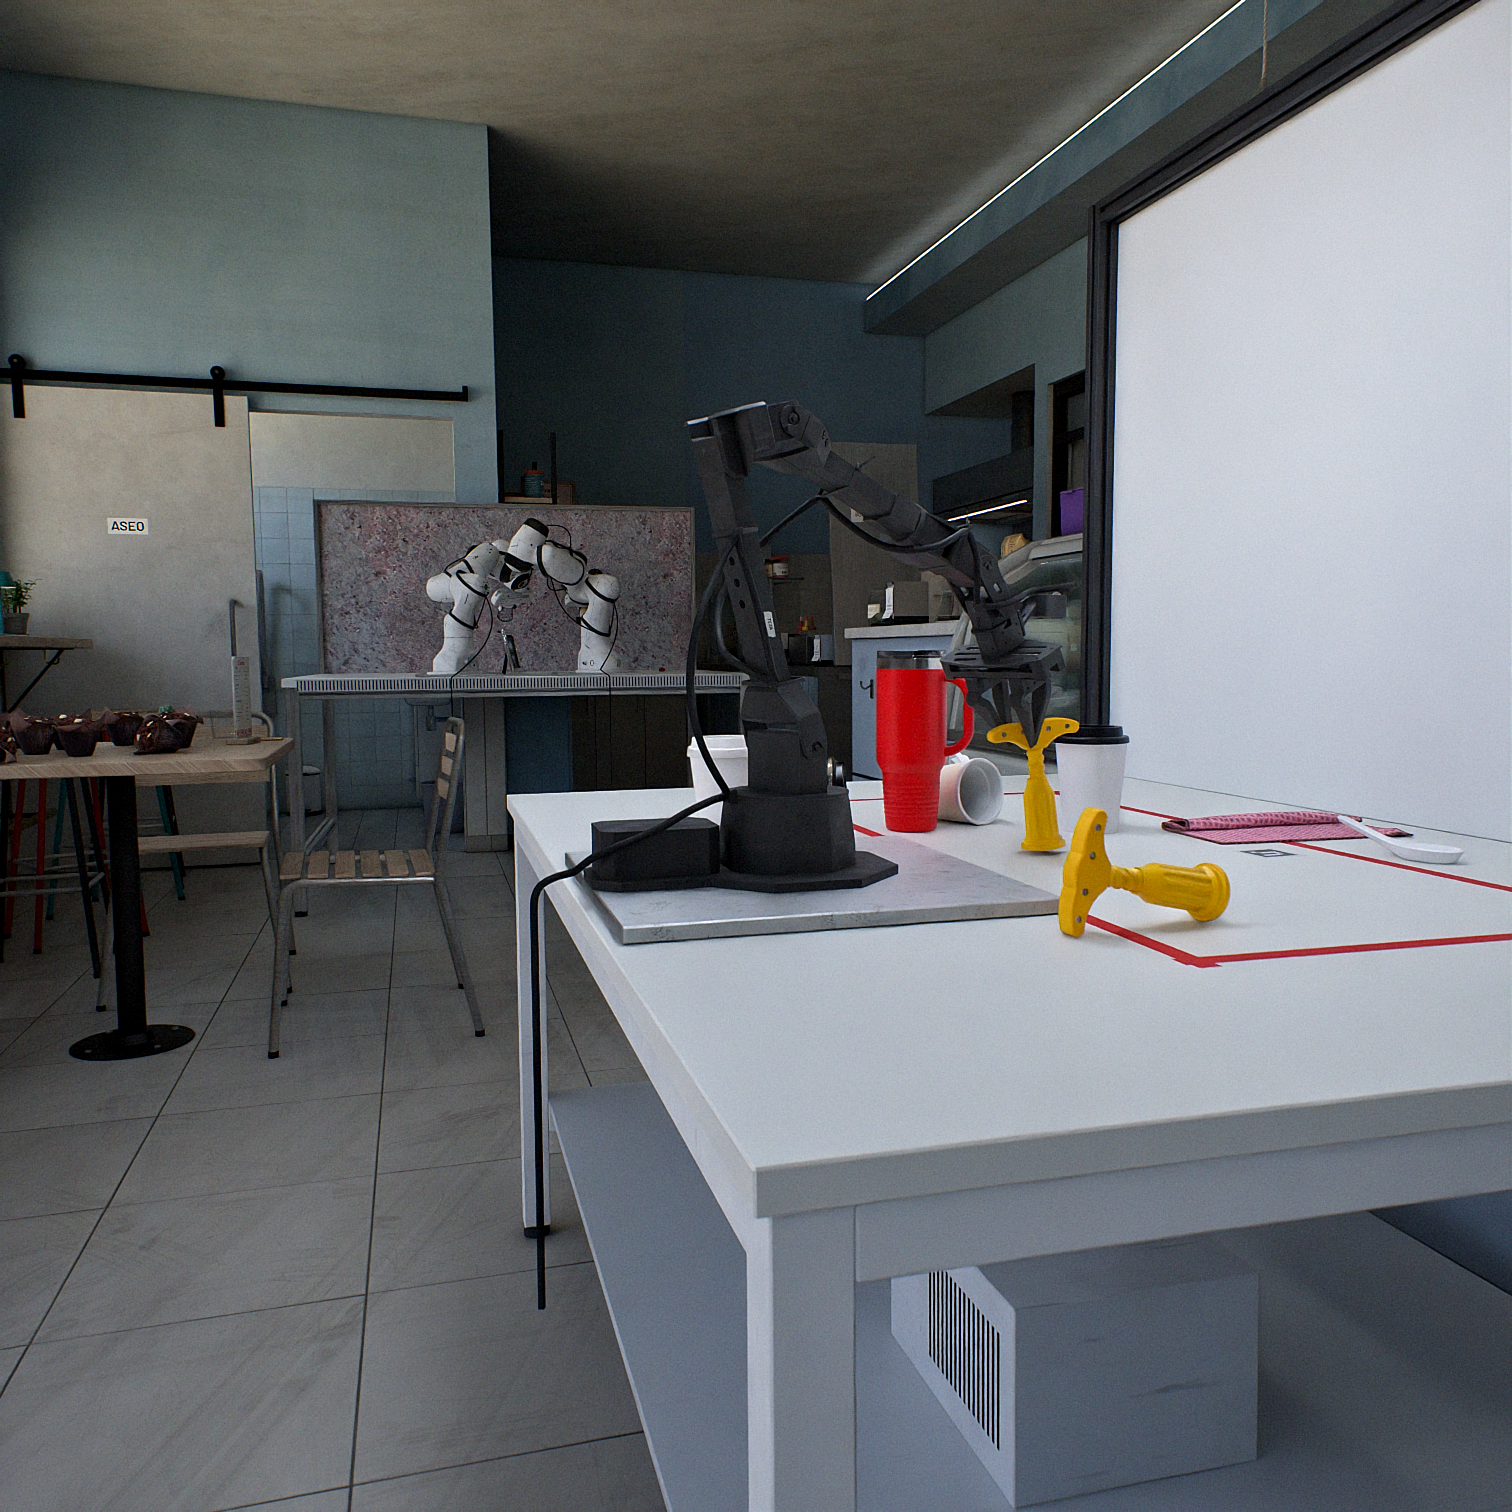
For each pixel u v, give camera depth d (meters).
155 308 5.596
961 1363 1.183
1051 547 3.344
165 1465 1.528
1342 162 1.717
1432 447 1.579
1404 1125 0.661
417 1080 2.867
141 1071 2.957
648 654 6.153
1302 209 1.793
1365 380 1.684
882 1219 0.596
